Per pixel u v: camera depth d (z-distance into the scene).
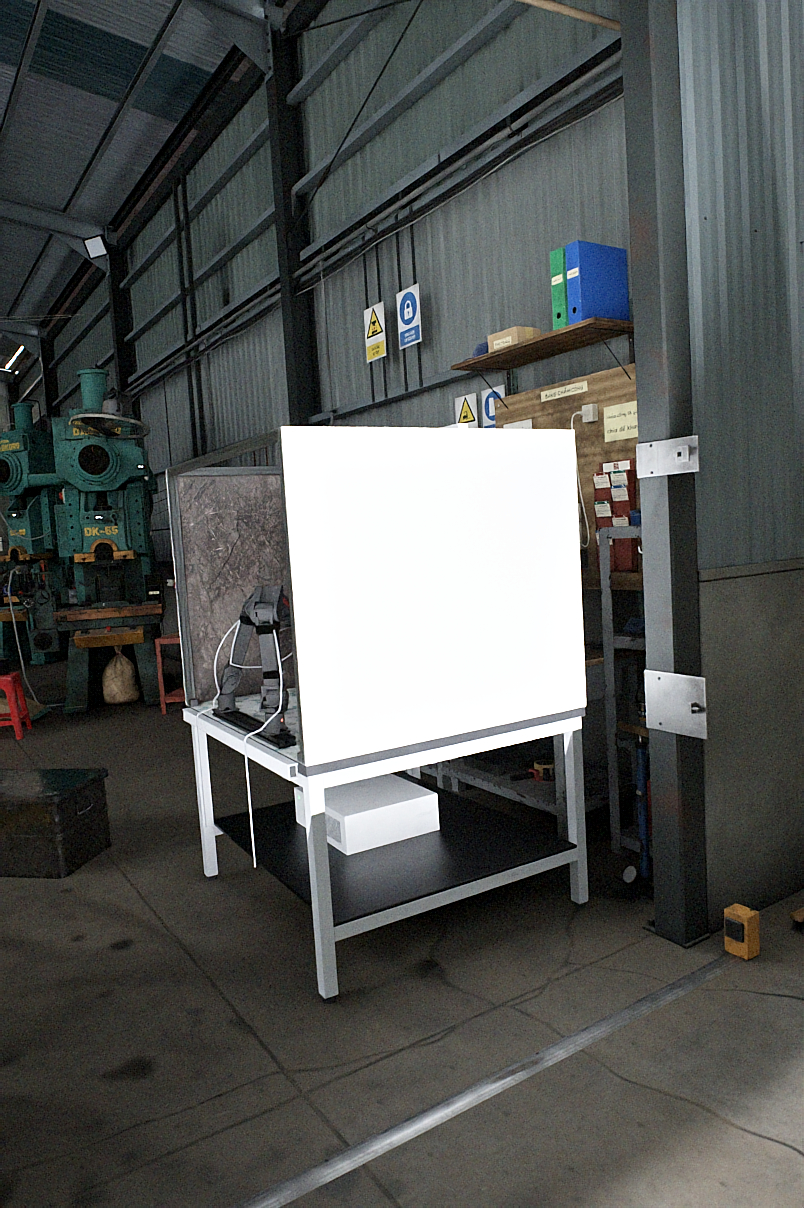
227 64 6.892
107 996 2.469
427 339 5.055
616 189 3.709
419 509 2.421
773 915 2.708
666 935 2.593
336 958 2.616
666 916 2.586
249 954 2.674
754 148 2.578
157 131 8.011
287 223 6.096
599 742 4.009
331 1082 2.016
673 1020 2.177
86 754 5.455
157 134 8.065
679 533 2.446
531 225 4.206
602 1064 2.019
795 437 2.770
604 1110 1.859
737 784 2.646
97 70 7.092
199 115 7.456
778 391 2.689
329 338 6.079
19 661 10.489
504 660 2.605
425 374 5.104
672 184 2.372
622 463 3.531
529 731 2.691
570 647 2.744
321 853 2.325
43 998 2.476
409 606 2.418
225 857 3.518
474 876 2.614
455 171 4.674
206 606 3.275
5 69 7.137
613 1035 2.131
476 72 4.441
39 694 7.914
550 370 4.177
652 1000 2.266
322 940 2.338
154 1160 1.788
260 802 4.233
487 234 4.496
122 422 6.685
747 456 2.638
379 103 5.240
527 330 3.745
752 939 2.441
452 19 4.539
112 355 10.821
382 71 4.809
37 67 7.071
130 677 7.159
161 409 9.573
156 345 9.507
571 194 3.958
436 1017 2.262
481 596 2.549
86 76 7.172
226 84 7.204
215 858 3.284
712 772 2.574
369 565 2.345
